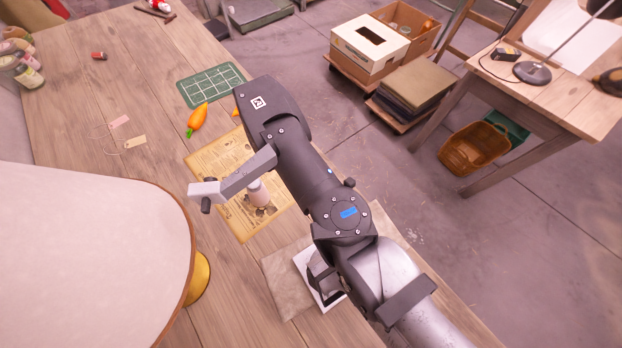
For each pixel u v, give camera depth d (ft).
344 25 5.852
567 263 4.388
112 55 2.948
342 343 1.516
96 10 8.627
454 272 4.301
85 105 2.528
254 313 1.595
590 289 4.175
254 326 1.558
